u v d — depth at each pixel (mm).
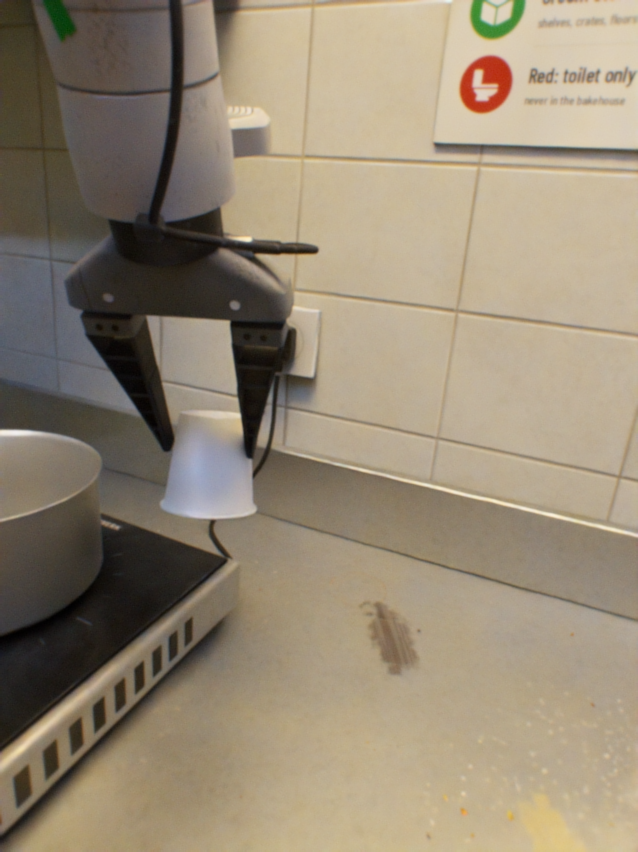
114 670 394
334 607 580
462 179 573
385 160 598
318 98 608
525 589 639
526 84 526
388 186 604
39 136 764
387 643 534
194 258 278
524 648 542
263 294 296
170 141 207
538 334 584
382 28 565
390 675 494
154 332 775
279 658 503
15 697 357
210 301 301
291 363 688
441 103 558
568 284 561
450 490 645
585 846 363
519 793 395
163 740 411
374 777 397
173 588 479
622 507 596
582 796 397
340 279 652
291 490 728
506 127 542
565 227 548
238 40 624
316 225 646
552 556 617
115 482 809
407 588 623
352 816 369
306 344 674
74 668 384
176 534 689
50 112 747
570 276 558
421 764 411
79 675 379
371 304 646
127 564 507
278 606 573
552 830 371
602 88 504
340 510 707
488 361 611
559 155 534
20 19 727
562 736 445
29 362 886
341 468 691
